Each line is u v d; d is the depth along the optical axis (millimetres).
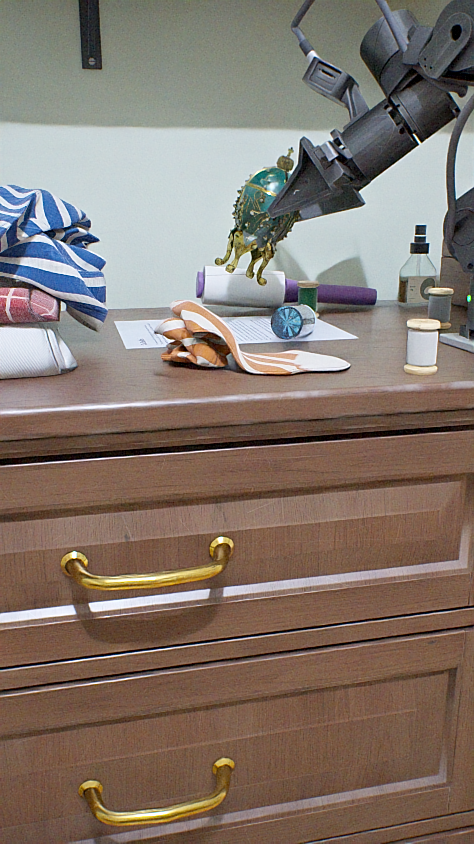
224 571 604
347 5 959
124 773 633
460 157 1050
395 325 840
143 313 930
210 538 589
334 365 618
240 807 680
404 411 578
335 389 562
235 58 946
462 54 655
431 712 697
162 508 580
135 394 545
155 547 580
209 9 924
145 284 1000
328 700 667
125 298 1000
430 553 647
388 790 710
